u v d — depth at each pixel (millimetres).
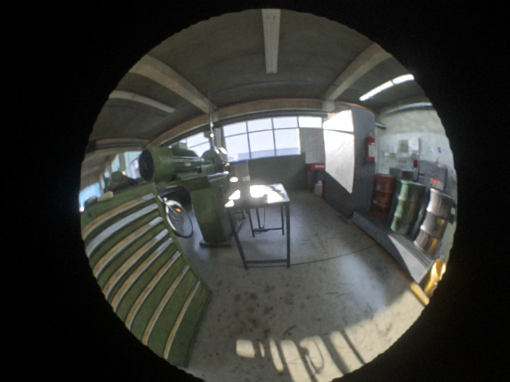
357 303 452
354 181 1343
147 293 208
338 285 650
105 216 123
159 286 294
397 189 729
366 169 1270
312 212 1984
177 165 677
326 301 557
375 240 967
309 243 1218
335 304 513
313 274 815
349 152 1300
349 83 1392
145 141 2803
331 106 2472
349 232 1247
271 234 1499
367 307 386
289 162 3494
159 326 156
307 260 983
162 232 409
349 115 1062
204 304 551
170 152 586
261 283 801
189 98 1655
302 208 2215
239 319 503
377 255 769
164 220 435
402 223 661
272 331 420
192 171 899
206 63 983
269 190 994
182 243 1362
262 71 1562
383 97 1513
